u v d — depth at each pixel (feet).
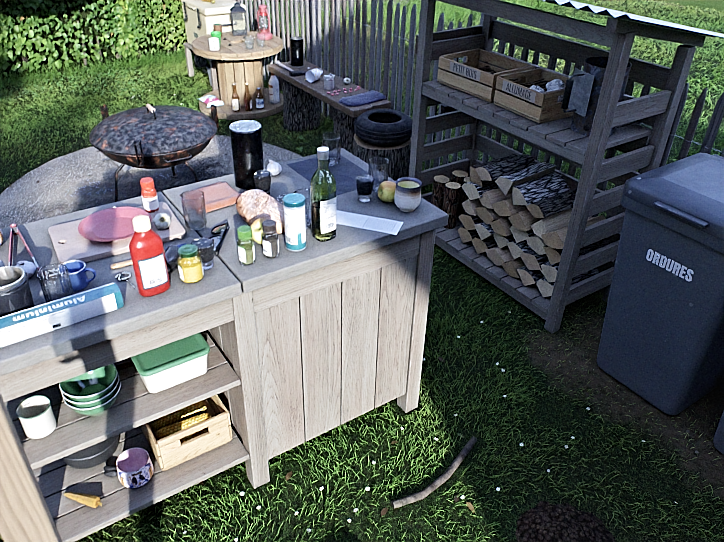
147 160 11.008
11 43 18.561
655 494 6.922
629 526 6.558
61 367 4.833
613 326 8.024
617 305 7.839
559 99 8.747
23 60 19.441
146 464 6.130
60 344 4.605
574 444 7.493
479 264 10.166
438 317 9.500
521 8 7.954
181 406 5.727
